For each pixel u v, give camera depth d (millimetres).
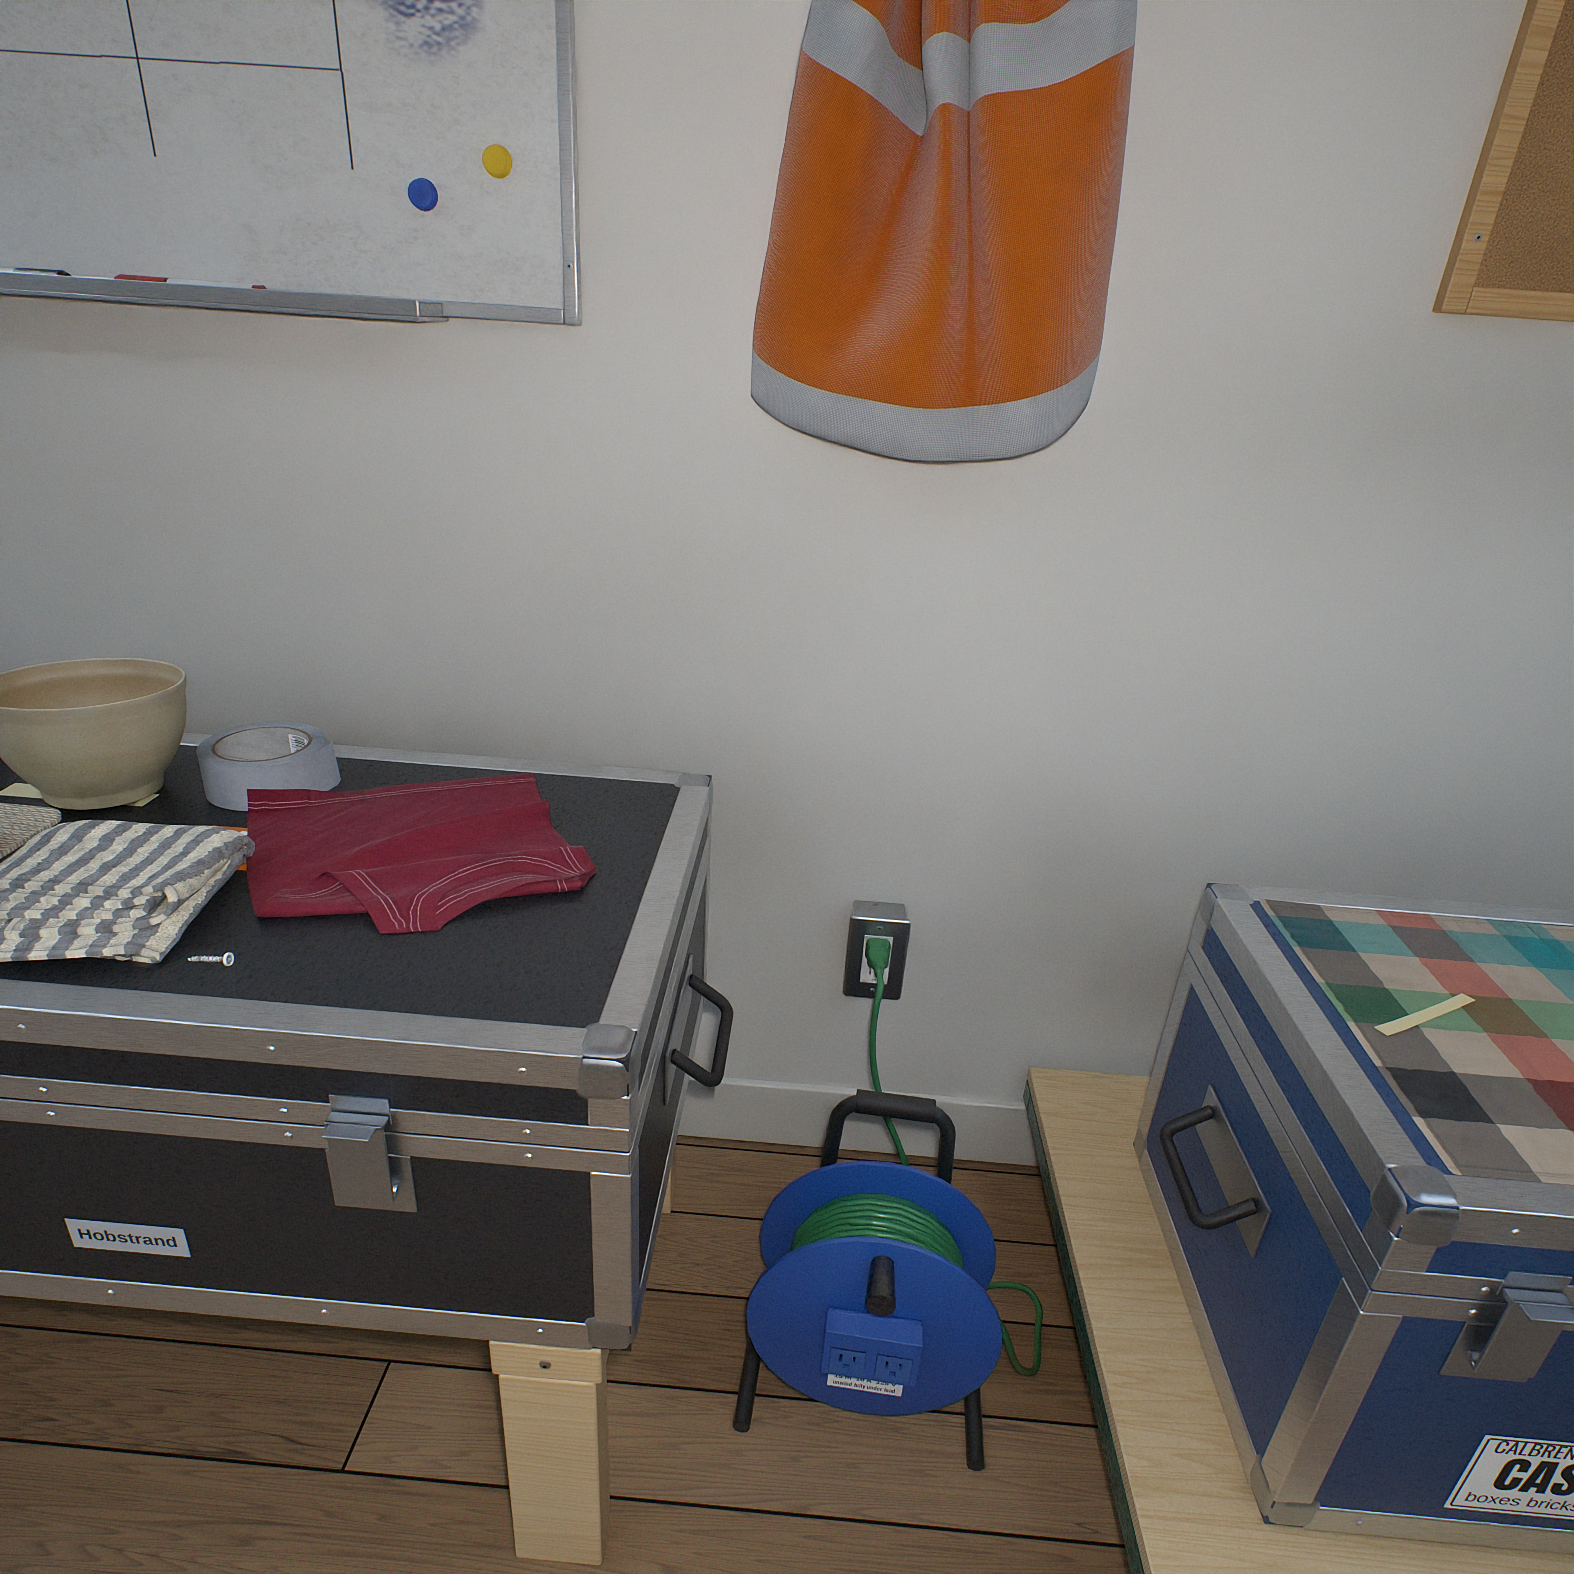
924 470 1009
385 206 923
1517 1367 675
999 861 1197
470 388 999
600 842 913
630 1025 683
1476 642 1053
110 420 1032
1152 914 1217
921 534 1037
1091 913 1221
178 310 983
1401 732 1100
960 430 903
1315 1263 743
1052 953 1249
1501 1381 703
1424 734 1100
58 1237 758
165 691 892
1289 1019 807
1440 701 1083
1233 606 1051
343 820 916
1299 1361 754
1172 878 1194
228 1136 701
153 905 731
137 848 792
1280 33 842
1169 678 1088
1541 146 856
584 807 973
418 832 875
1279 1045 823
